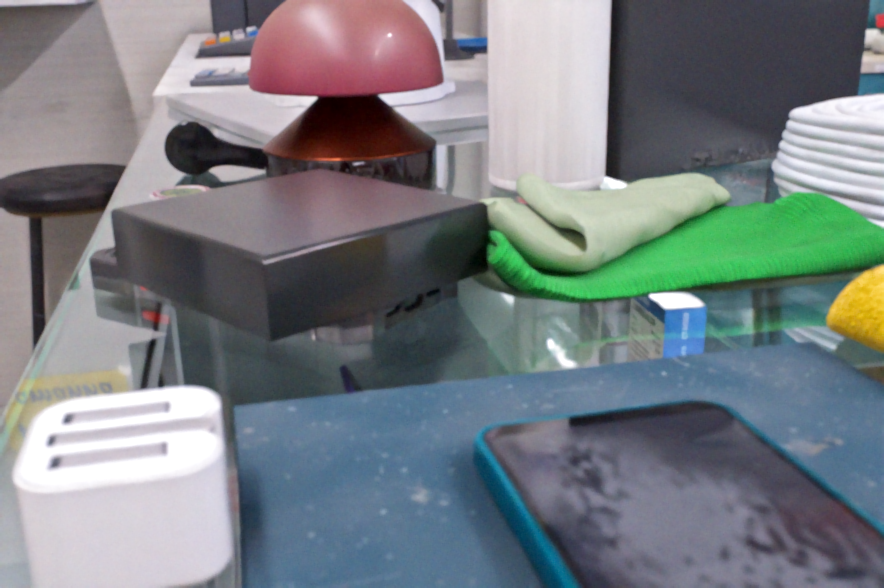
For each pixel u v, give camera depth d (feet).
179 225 1.144
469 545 0.730
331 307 1.085
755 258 1.275
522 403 0.966
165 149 2.112
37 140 7.301
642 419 0.857
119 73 7.274
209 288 1.102
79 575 0.672
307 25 1.772
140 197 2.067
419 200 1.241
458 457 0.862
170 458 0.684
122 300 1.413
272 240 1.071
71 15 7.083
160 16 7.209
